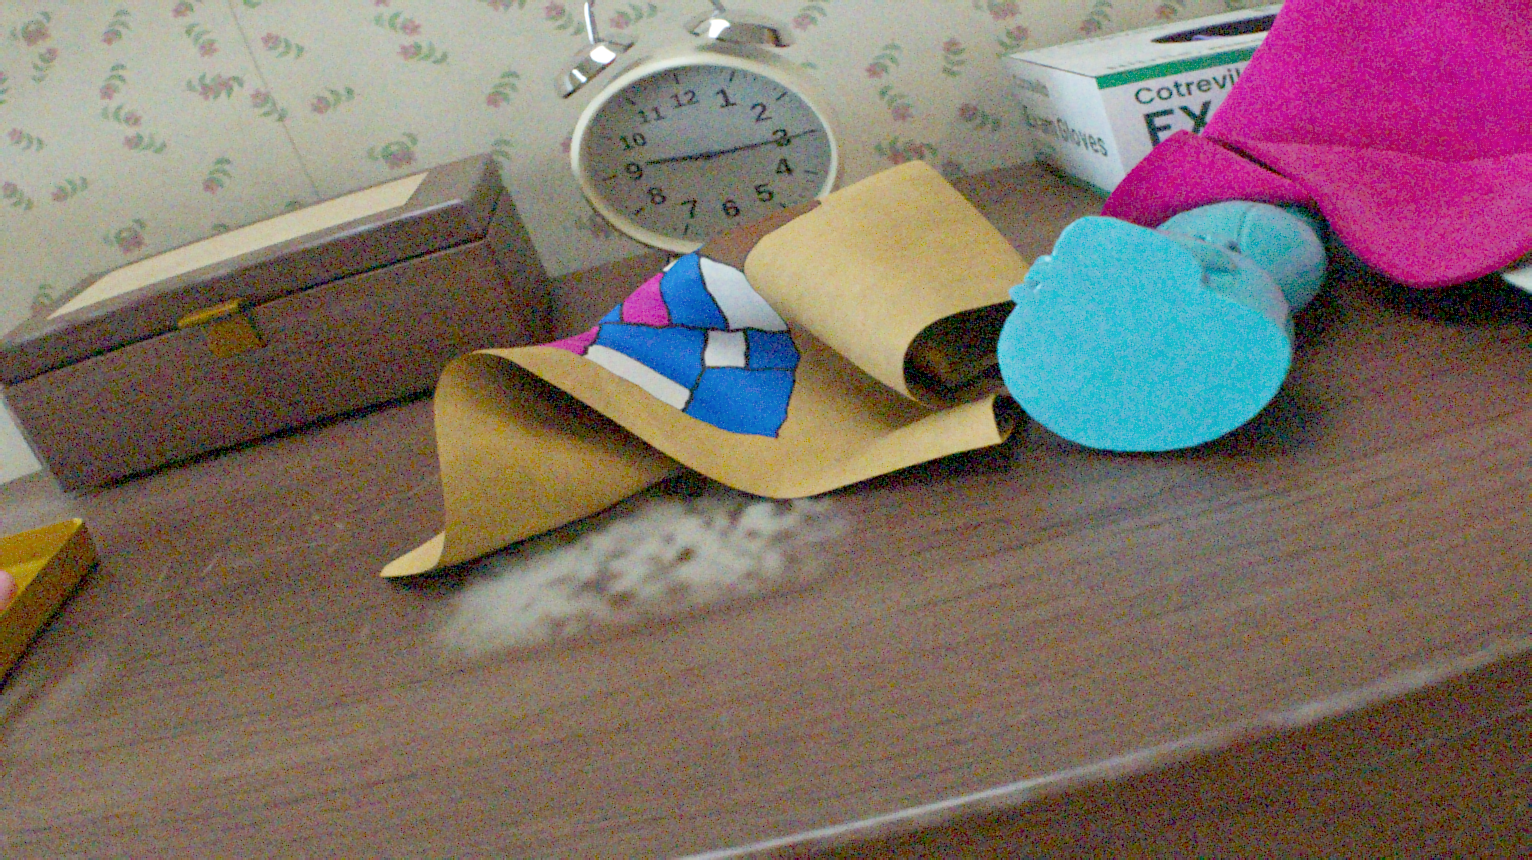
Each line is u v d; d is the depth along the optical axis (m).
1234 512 0.271
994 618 0.257
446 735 0.263
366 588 0.342
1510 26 0.382
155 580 0.385
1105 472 0.303
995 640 0.249
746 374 0.380
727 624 0.280
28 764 0.288
